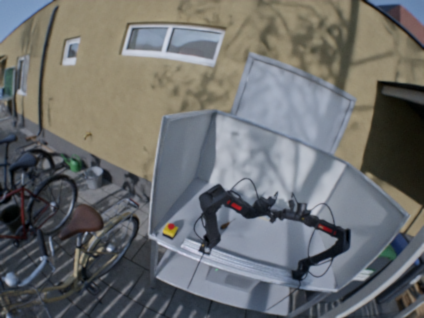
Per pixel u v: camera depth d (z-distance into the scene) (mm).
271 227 1248
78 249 703
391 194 1399
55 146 2545
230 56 1385
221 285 1261
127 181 2270
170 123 679
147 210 2142
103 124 2018
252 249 997
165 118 603
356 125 1304
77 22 1470
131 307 1008
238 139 1407
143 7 1297
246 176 1515
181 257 1427
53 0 1249
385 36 806
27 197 1313
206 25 1324
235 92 1512
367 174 1432
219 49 1379
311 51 1174
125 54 1634
